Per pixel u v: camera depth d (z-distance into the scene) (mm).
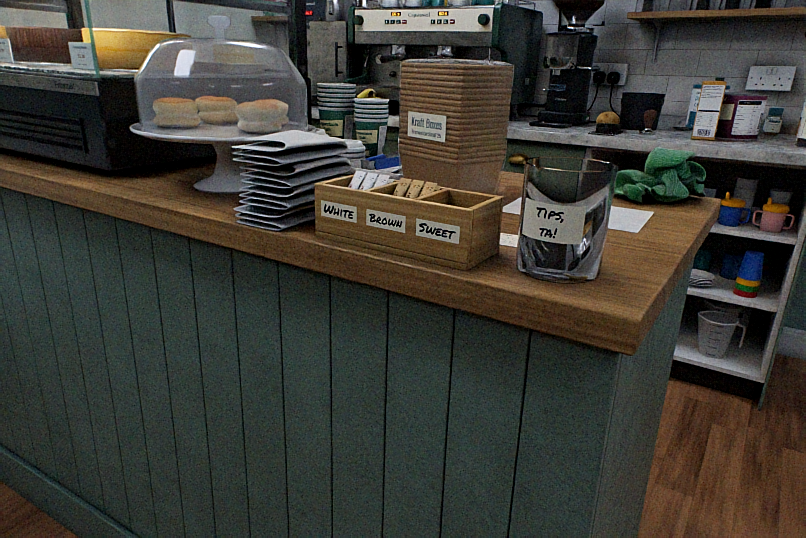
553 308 592
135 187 1003
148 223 923
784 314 1994
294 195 814
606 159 2411
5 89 1149
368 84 2763
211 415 1050
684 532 1558
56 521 1528
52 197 1053
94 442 1328
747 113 2055
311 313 843
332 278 802
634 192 995
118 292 1104
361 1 2855
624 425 759
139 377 1147
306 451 934
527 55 2595
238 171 1013
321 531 969
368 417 838
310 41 2824
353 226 729
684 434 1967
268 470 1003
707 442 1930
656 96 2278
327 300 819
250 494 1051
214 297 953
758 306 2056
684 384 2274
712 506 1653
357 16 2603
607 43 2587
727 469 1806
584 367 637
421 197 687
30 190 1087
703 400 2171
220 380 1007
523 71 2596
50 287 1238
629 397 744
